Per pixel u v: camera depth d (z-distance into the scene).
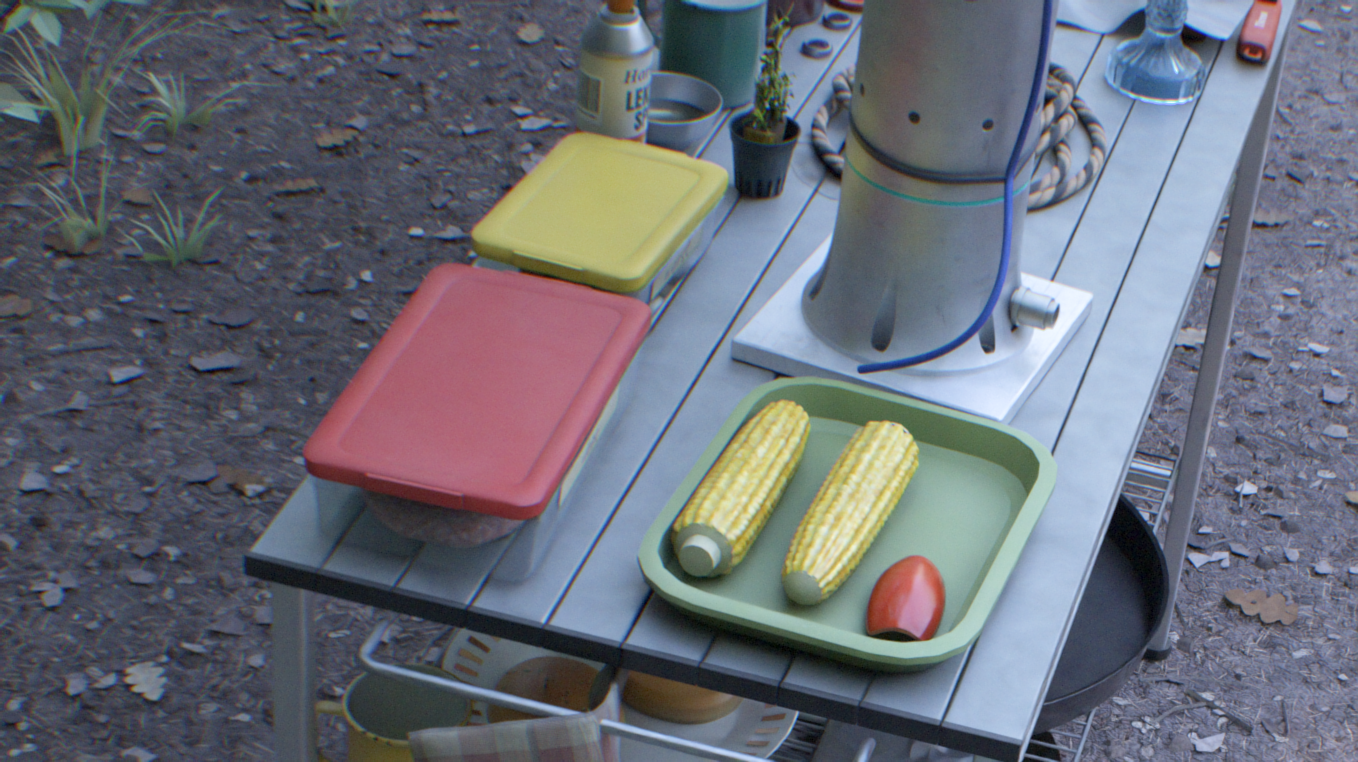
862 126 1.893
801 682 1.712
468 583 1.740
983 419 1.903
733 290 2.044
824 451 1.895
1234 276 2.851
